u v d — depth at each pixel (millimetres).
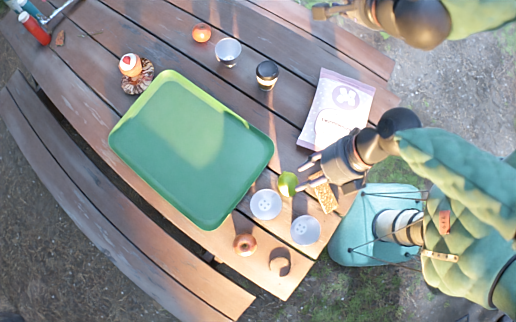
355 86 779
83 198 1026
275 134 782
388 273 1195
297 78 845
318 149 728
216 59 882
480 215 212
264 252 659
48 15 1024
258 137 776
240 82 848
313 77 844
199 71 868
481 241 407
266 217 650
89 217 995
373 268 1218
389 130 352
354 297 1164
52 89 873
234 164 752
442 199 580
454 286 423
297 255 651
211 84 849
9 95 1243
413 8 256
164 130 797
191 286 888
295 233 658
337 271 1233
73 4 999
